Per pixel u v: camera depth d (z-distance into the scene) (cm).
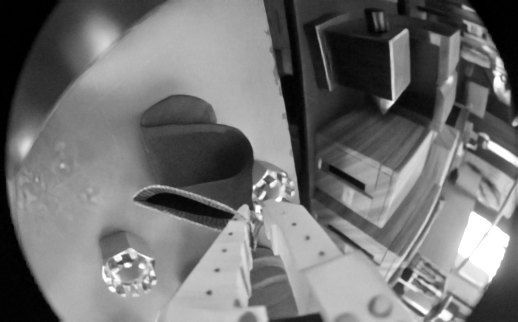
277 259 27.9
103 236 14.8
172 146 15.2
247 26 15.7
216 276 7.0
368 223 42.5
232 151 18.6
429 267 80.9
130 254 14.4
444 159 45.3
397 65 25.6
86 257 14.1
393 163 32.7
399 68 26.3
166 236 18.8
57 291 12.3
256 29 16.3
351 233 44.7
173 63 13.7
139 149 14.6
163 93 14.2
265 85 19.1
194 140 16.5
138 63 12.3
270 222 9.5
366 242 41.7
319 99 40.1
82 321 14.8
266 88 19.3
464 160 139.7
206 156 17.9
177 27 12.7
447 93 32.8
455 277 159.7
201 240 21.7
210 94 16.4
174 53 13.5
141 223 16.8
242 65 17.0
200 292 6.3
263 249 27.7
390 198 33.9
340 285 5.0
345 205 47.3
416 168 39.5
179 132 15.3
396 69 25.8
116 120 12.8
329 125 44.0
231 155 18.9
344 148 38.3
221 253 8.0
